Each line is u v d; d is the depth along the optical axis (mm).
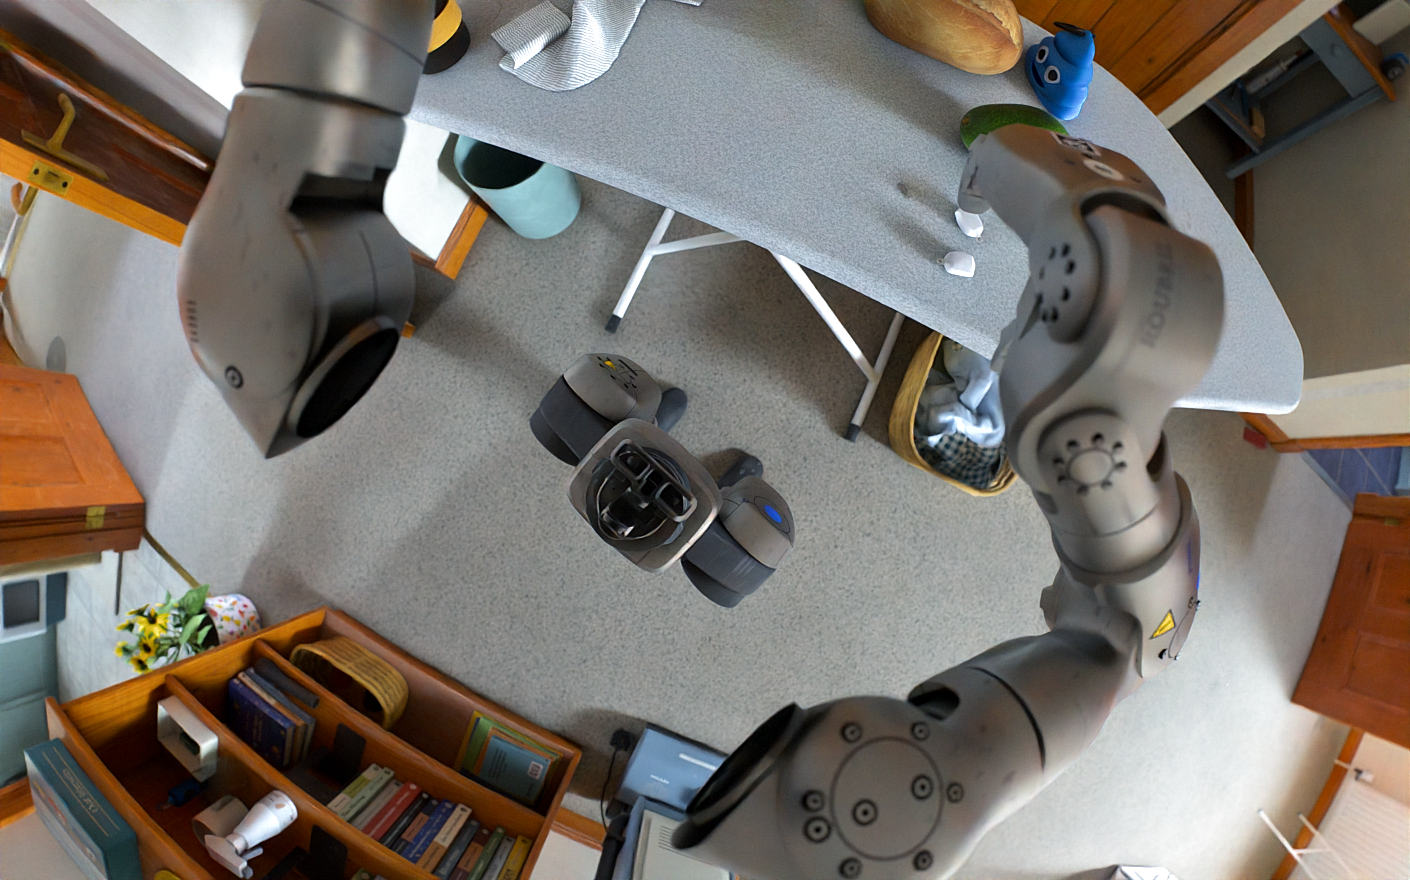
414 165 950
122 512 1145
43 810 265
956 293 388
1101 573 184
